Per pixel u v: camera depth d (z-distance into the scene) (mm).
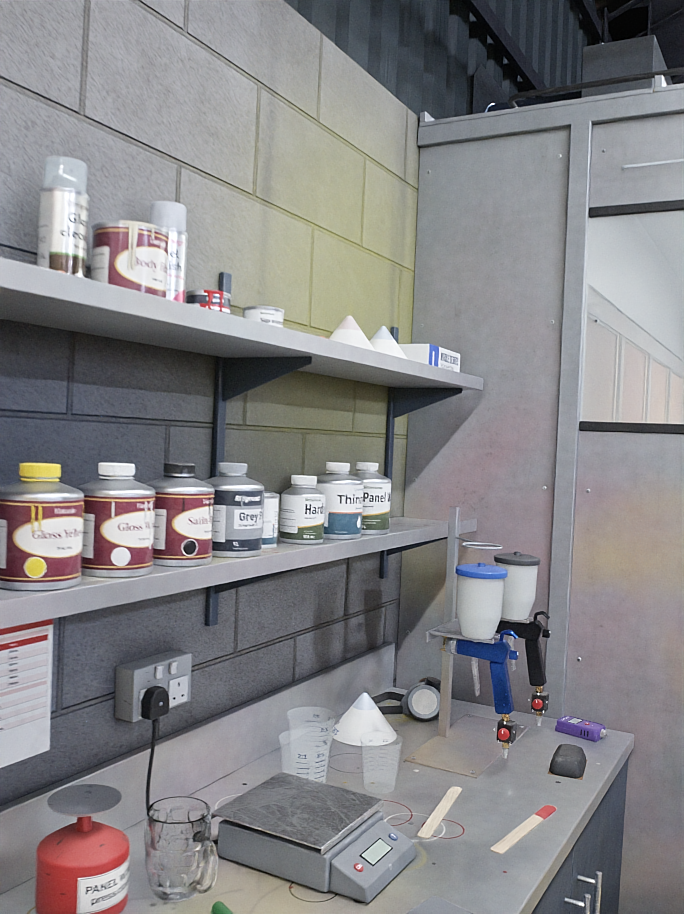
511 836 1412
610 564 2054
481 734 1907
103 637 1349
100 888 1104
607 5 4943
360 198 2026
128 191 1349
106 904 1110
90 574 1128
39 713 1236
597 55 2991
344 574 2047
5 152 1140
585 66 3012
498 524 2193
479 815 1495
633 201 2030
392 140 2161
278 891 1213
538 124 2123
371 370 1711
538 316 2143
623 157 2041
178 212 1320
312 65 1809
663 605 1994
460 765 1716
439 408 2275
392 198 2177
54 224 1110
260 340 1282
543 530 2136
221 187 1557
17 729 1202
